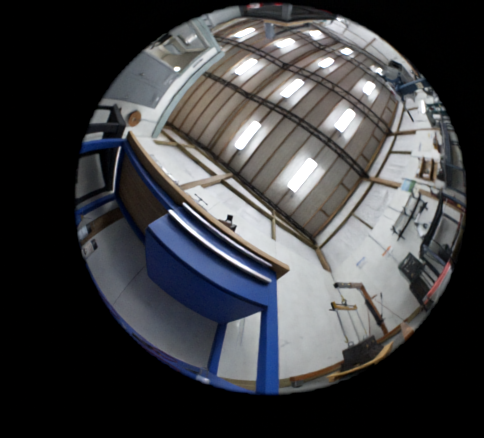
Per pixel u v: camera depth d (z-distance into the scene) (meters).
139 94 0.523
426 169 1.054
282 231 3.228
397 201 1.856
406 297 0.526
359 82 3.075
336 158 3.921
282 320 0.821
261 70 3.721
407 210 1.481
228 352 0.302
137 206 0.513
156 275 0.345
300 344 0.562
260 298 0.368
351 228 3.046
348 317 1.180
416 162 1.473
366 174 3.303
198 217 0.485
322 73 3.466
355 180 3.902
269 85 4.089
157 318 0.232
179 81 1.268
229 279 0.368
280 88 4.014
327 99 3.694
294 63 3.558
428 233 0.564
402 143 2.217
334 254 2.978
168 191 0.485
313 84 3.692
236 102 4.314
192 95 3.632
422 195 1.152
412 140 1.731
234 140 4.655
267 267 0.562
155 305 0.305
